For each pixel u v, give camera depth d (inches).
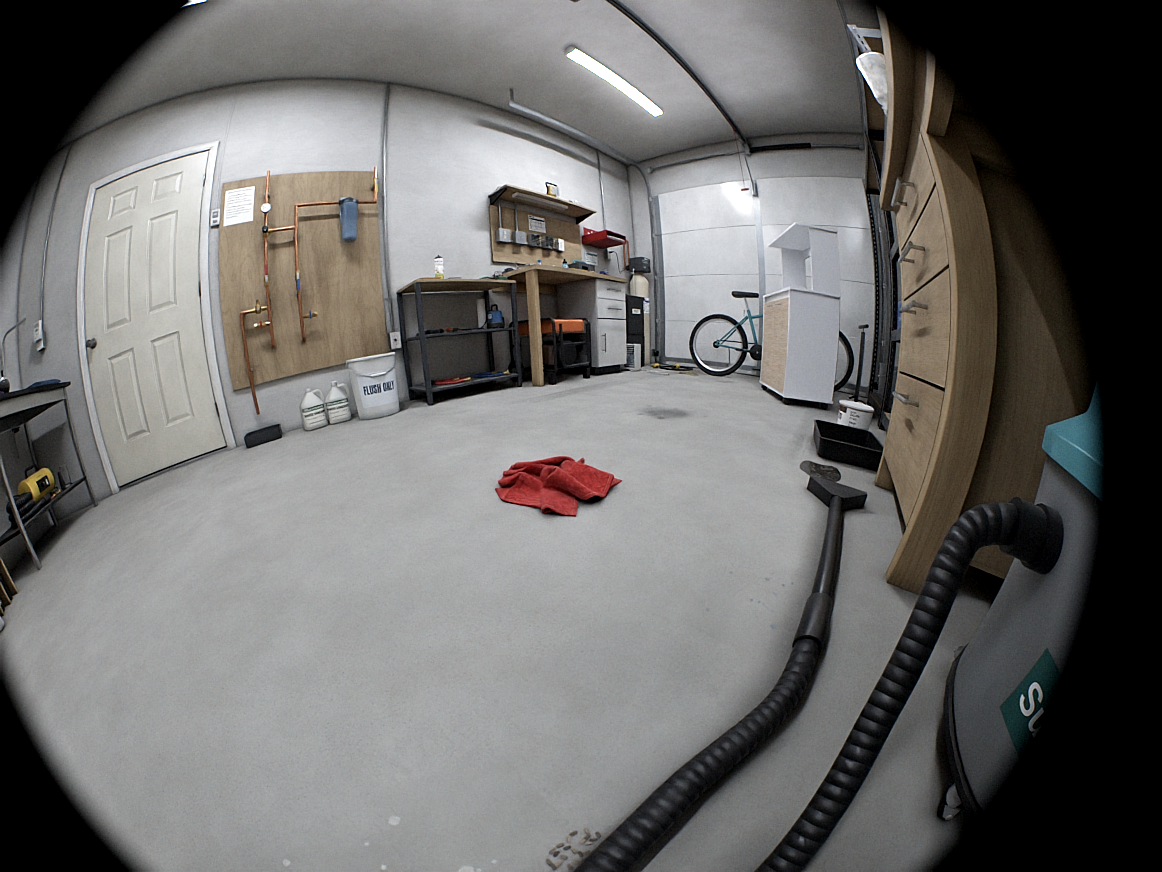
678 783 7.37
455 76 52.98
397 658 15.01
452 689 13.42
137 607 13.45
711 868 4.32
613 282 103.05
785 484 29.66
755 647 13.47
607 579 20.40
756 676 11.86
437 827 7.03
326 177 54.07
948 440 9.37
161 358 42.55
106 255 21.34
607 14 27.54
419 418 67.10
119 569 16.82
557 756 10.12
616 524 26.35
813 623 12.01
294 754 8.68
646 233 128.69
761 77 36.09
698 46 32.60
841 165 51.17
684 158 97.38
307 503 32.57
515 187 79.98
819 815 3.43
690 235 112.02
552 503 28.70
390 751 10.00
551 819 7.52
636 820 6.41
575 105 72.56
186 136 22.00
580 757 9.99
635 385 90.02
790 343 59.20
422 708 12.30
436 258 75.90
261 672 12.50
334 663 14.18
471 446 47.29
